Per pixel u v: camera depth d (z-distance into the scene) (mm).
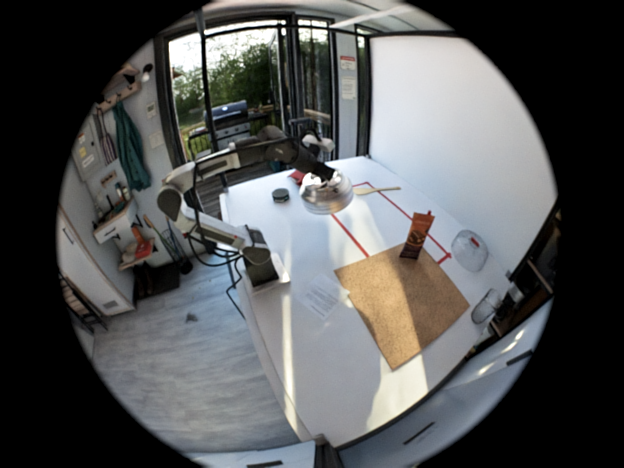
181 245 1673
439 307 523
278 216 895
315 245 760
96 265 829
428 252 700
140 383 756
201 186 2895
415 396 334
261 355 471
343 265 686
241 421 758
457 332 446
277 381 416
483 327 424
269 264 604
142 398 656
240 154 371
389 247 733
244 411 823
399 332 488
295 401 370
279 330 526
